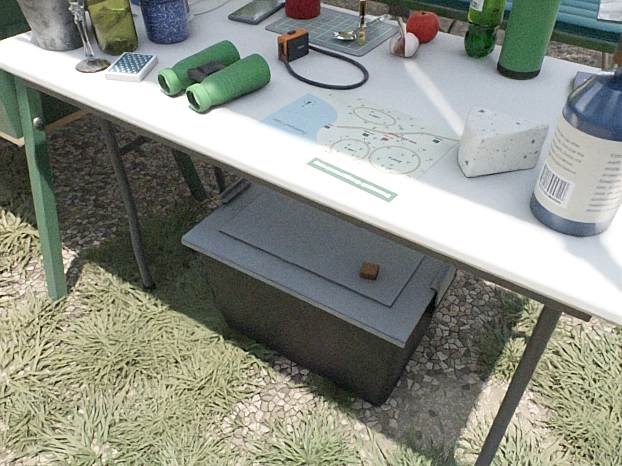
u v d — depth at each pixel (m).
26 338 1.425
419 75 0.987
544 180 0.653
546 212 0.662
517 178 0.750
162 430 1.242
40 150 1.308
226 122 0.856
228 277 1.276
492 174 0.757
